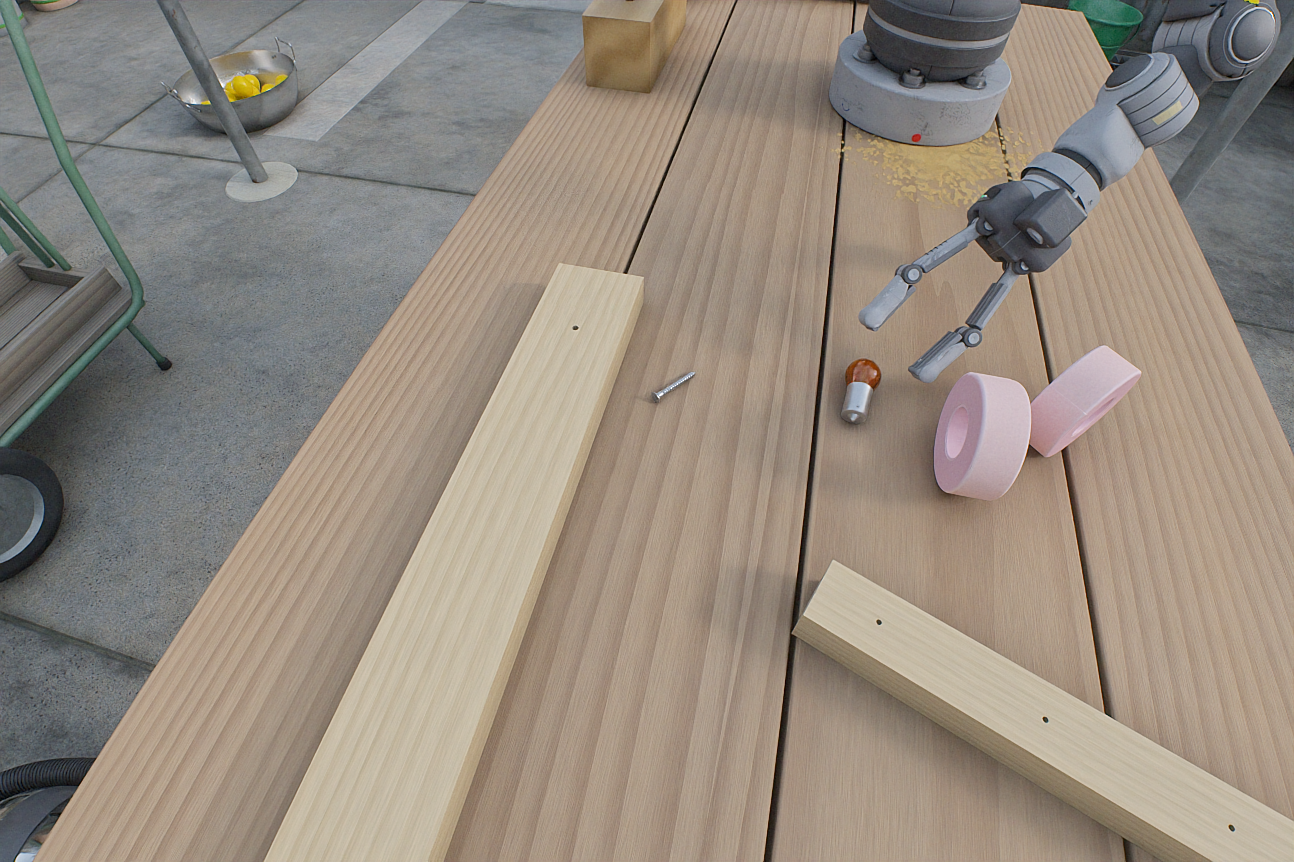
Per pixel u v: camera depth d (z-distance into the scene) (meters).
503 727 0.286
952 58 0.537
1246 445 0.383
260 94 1.945
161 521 1.184
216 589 0.323
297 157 1.955
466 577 0.304
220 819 0.261
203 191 1.846
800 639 0.311
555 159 0.569
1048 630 0.313
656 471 0.369
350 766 0.254
